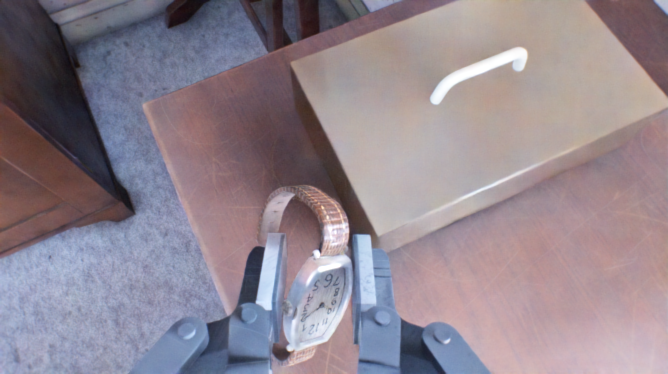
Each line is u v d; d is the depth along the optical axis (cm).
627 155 45.0
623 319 39.2
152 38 139.2
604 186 43.8
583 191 43.6
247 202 42.9
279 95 47.3
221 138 45.4
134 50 137.5
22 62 87.3
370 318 15.2
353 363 37.7
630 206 43.0
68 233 116.1
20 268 112.7
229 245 41.4
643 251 41.4
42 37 109.1
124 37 139.2
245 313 15.1
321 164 44.4
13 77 79.3
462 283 40.2
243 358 13.9
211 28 140.8
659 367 37.8
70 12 129.2
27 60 90.6
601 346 38.3
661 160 44.8
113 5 133.1
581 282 40.3
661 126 46.3
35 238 105.3
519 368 37.6
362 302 15.9
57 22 129.4
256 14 101.8
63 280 111.7
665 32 50.7
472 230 42.0
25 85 83.1
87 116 116.2
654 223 42.4
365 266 17.2
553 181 43.9
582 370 37.6
